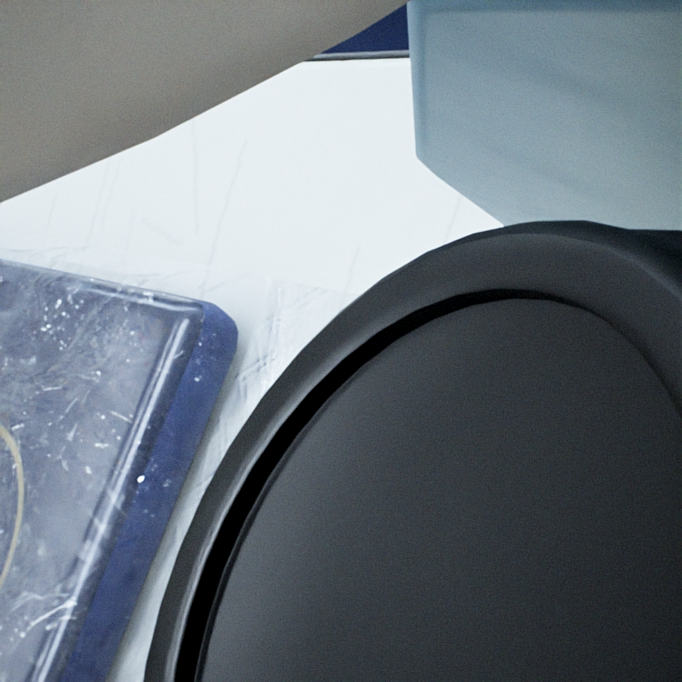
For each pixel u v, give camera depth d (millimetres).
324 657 121
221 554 132
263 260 332
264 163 343
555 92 152
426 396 122
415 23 151
